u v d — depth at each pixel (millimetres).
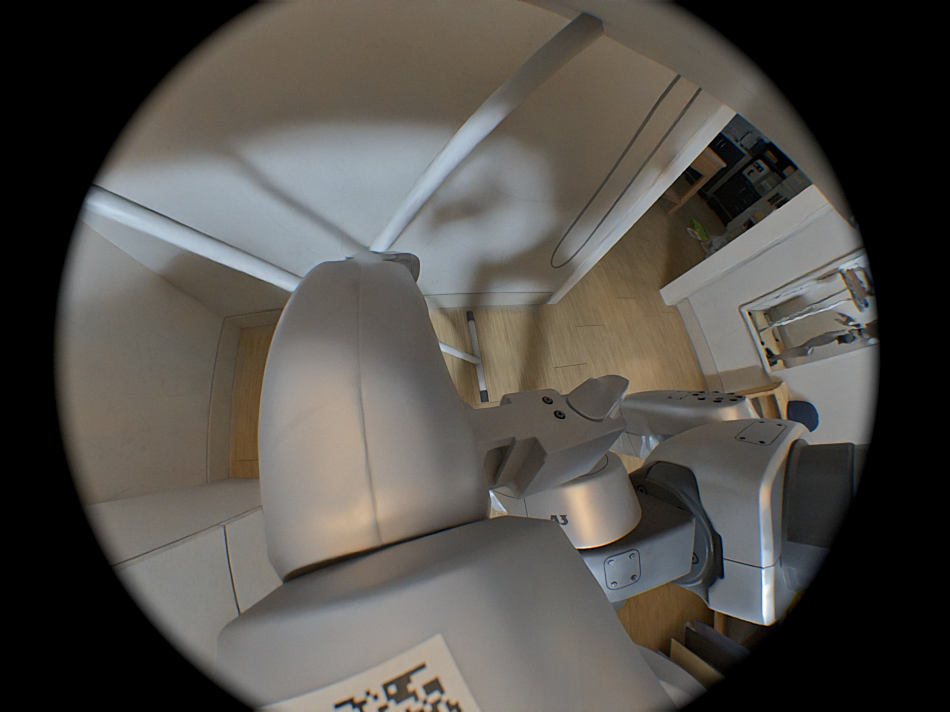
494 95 146
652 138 315
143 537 136
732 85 52
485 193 450
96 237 205
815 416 482
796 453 66
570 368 935
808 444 72
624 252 1301
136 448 297
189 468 437
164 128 152
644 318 1132
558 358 940
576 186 444
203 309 557
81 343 196
